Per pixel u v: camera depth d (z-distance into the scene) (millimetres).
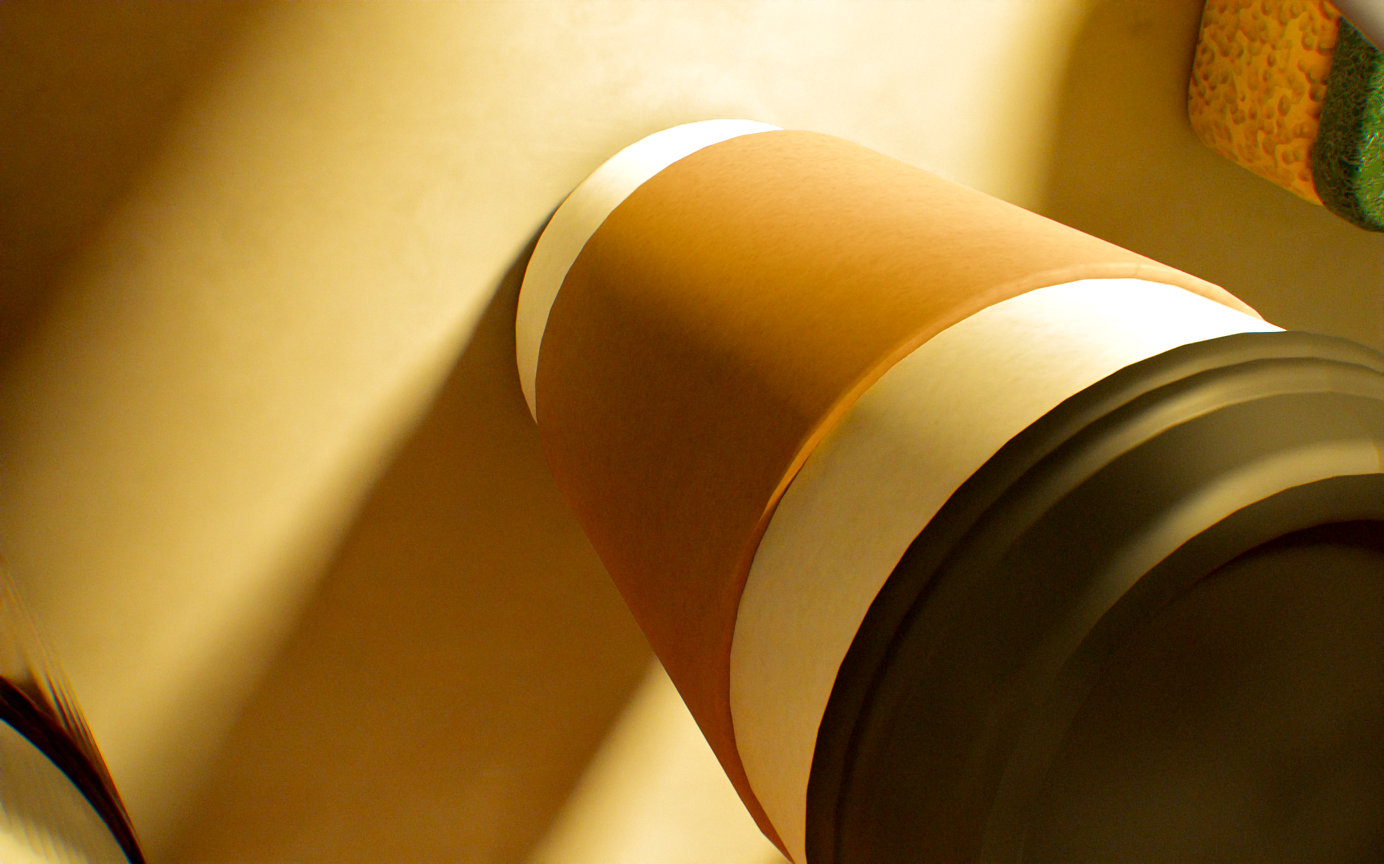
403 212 254
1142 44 287
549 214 262
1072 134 288
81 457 250
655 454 217
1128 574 171
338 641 272
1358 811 194
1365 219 270
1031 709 171
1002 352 191
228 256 248
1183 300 198
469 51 250
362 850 285
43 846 160
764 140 245
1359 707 189
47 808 166
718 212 232
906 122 277
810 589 189
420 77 249
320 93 245
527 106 255
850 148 243
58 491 250
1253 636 181
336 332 256
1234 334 184
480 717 285
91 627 258
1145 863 184
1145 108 291
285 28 241
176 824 272
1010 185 287
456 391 266
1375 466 178
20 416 245
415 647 277
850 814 181
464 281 260
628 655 290
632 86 260
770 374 206
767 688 194
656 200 241
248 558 263
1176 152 296
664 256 231
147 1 233
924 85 276
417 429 265
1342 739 190
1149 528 172
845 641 183
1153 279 205
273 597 266
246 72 241
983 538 176
